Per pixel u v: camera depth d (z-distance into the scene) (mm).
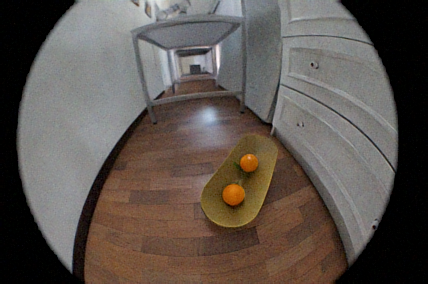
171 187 463
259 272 159
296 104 410
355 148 143
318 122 305
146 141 760
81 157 329
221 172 445
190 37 987
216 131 795
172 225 326
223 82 1781
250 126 821
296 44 280
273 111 718
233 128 812
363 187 90
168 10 690
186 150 657
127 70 770
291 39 290
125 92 782
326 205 264
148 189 451
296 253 171
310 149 361
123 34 552
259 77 779
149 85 1326
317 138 321
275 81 608
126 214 338
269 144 557
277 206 345
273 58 568
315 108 309
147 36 648
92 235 202
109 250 183
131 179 493
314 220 242
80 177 297
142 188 454
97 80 429
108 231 251
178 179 498
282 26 291
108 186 442
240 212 318
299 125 392
